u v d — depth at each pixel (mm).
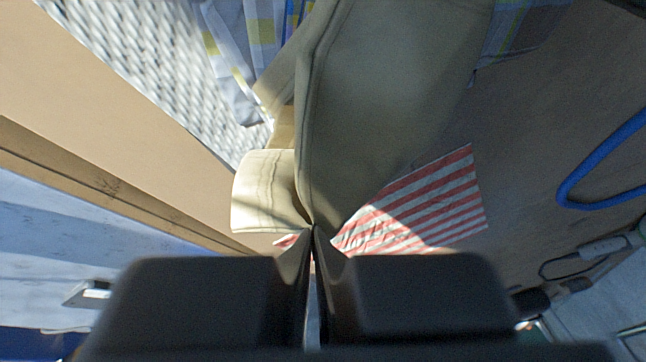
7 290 334
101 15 153
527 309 955
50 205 246
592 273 1019
